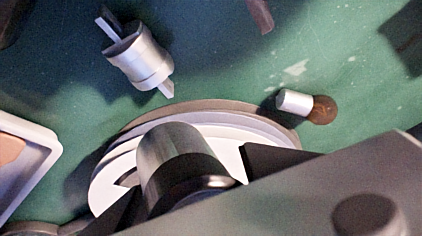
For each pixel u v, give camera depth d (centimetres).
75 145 28.4
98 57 21.9
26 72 22.4
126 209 9.4
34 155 28.5
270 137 25.4
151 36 19.2
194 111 24.5
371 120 28.4
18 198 30.6
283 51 22.5
